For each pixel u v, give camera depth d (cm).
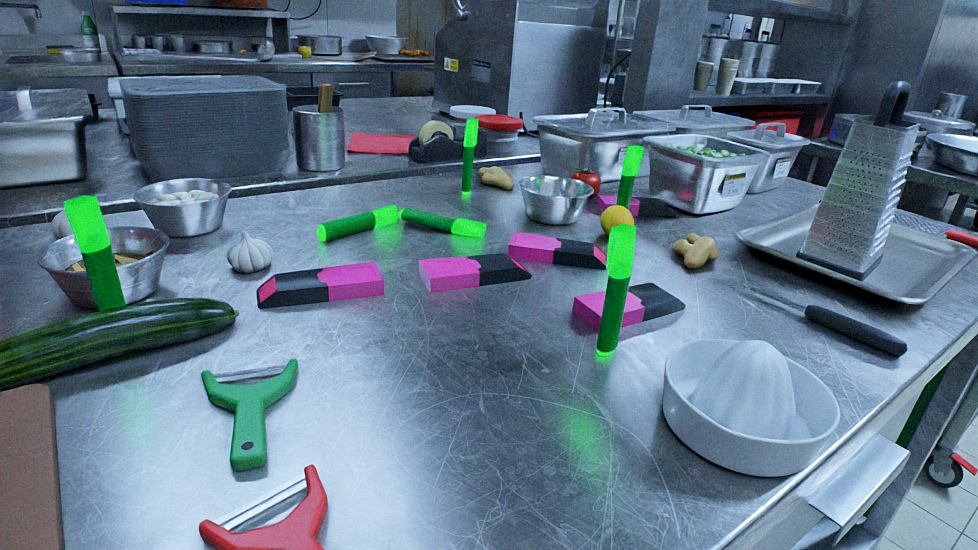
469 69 136.3
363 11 332.0
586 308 52.8
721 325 54.7
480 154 109.7
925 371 50.1
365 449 35.9
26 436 32.5
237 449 33.4
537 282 60.5
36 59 236.2
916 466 102.3
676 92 136.5
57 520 27.6
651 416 41.1
